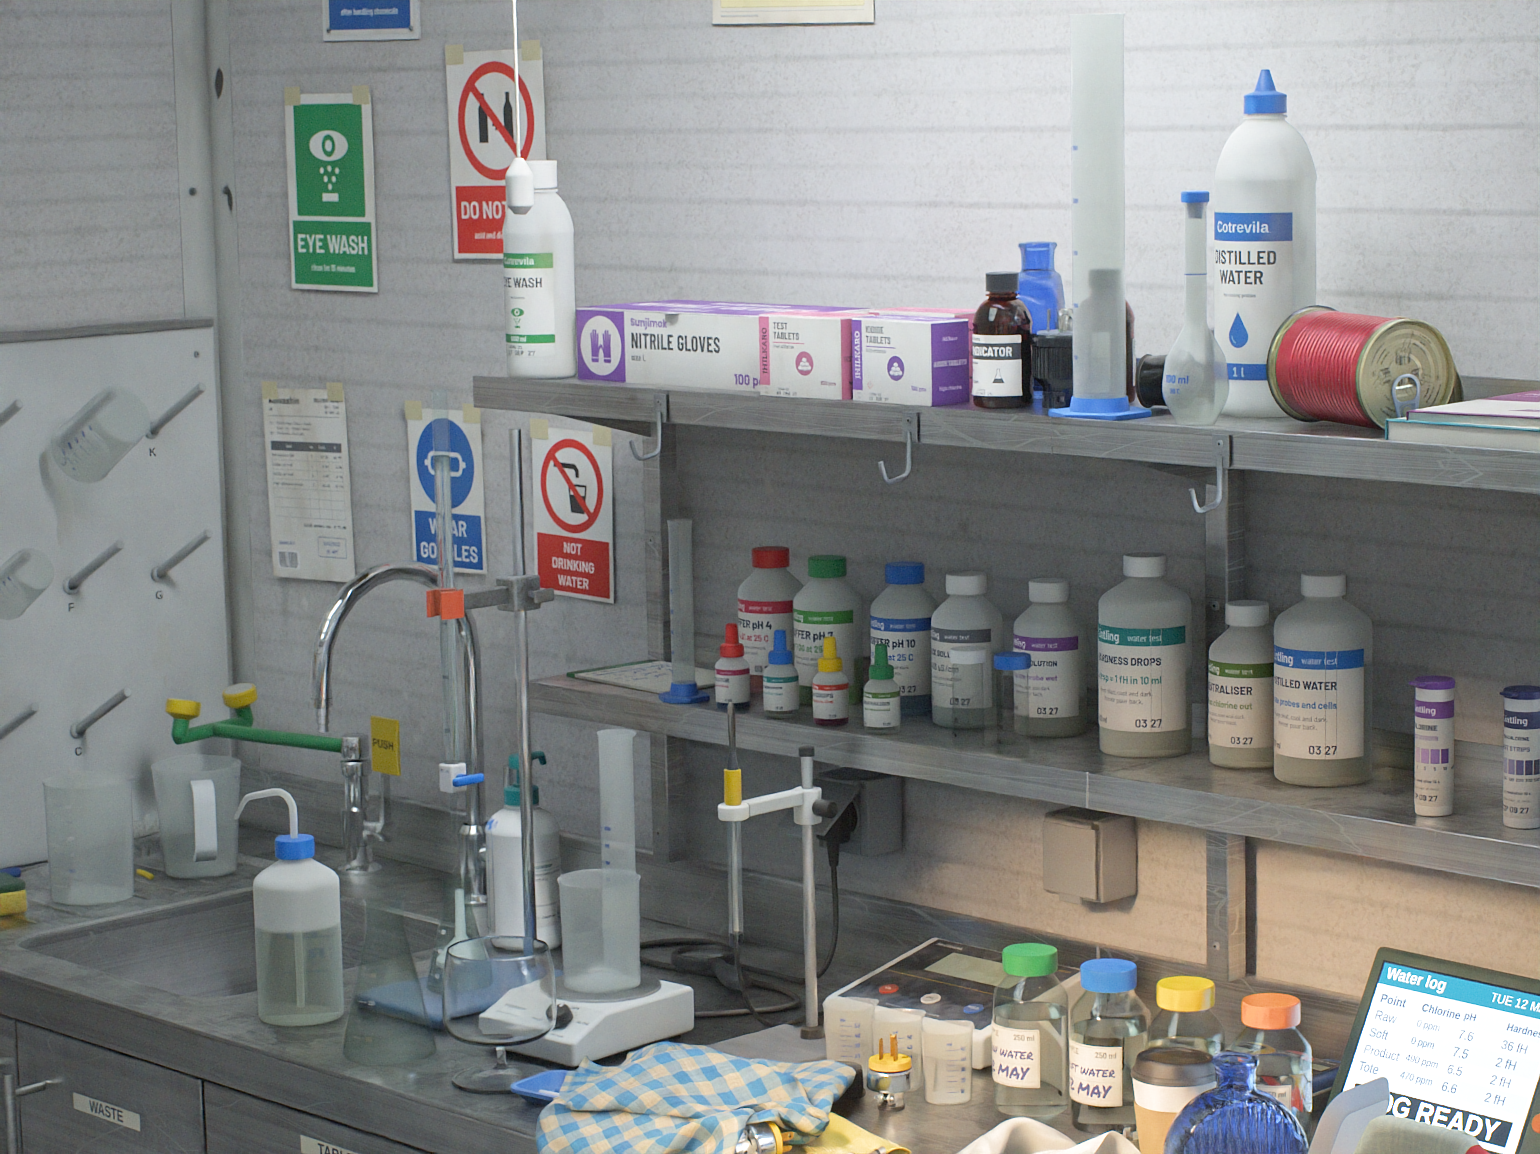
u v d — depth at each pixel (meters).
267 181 3.843
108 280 3.833
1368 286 2.809
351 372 3.774
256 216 3.865
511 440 3.178
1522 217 2.698
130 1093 3.230
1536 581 2.727
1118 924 3.078
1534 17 2.670
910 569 3.089
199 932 3.638
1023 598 3.114
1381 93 2.779
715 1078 2.774
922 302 3.161
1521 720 2.573
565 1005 2.991
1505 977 2.667
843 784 3.220
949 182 3.121
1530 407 2.524
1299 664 2.741
